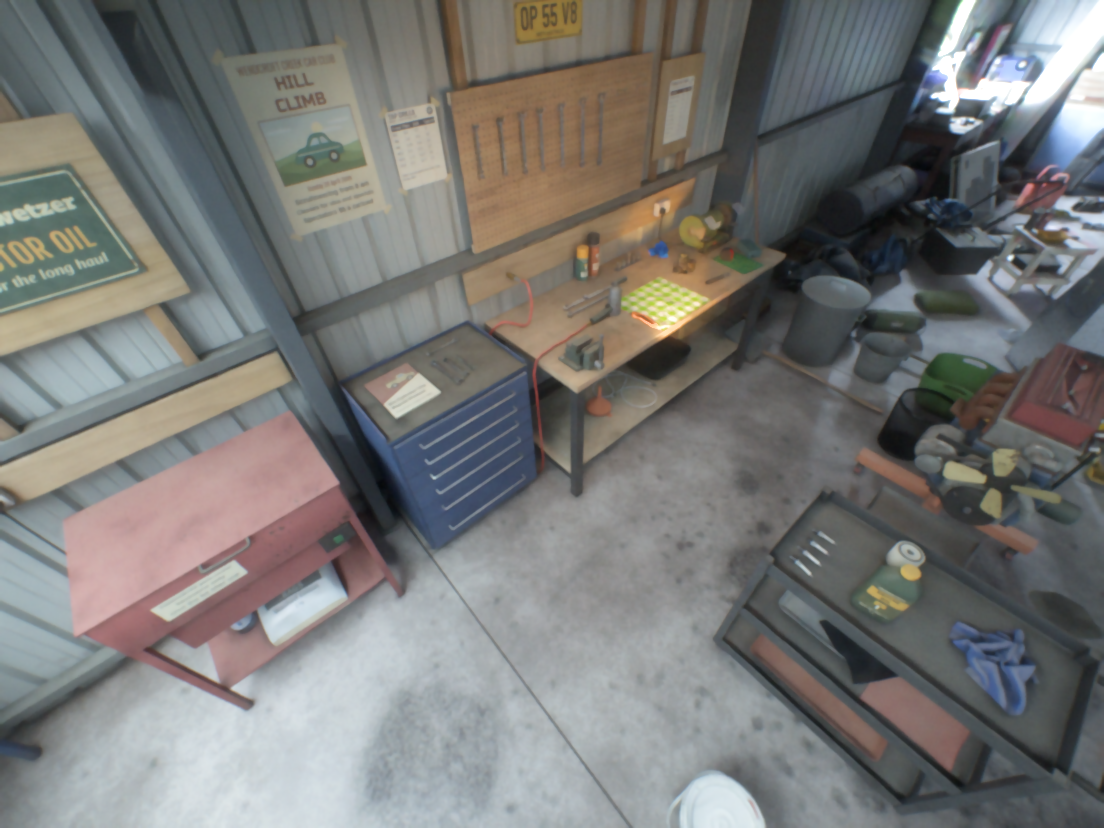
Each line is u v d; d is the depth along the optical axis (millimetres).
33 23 1056
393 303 2074
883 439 2840
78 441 1461
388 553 2418
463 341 2149
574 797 1685
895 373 3272
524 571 2317
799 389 3192
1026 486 1464
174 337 1509
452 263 2060
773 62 2650
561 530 2476
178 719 1912
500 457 2210
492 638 2100
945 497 1623
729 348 3251
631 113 2273
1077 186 5278
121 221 1273
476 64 1753
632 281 2582
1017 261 3855
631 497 2609
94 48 1132
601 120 2136
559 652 2040
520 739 1817
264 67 1356
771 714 1844
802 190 4270
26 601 1676
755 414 3037
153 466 1727
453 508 2168
